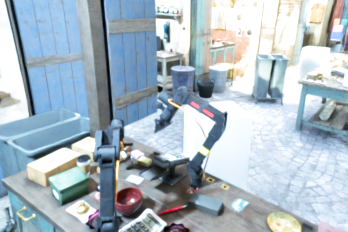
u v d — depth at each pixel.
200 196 1.333
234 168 2.486
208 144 1.334
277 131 4.106
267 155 3.441
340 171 3.202
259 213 1.288
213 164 2.400
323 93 3.815
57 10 2.643
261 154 3.454
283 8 7.683
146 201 1.330
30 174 1.458
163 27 5.526
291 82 6.785
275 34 7.973
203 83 5.596
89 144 1.679
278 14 7.801
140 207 1.292
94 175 1.512
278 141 3.807
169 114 1.352
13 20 2.378
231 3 8.017
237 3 7.945
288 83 6.686
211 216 1.255
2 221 2.365
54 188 1.306
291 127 4.264
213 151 2.356
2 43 2.354
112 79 1.875
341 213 2.574
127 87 2.005
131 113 2.096
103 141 1.060
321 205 2.649
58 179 1.332
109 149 1.031
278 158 3.388
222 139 2.346
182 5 5.254
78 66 2.923
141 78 2.107
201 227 1.195
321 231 1.104
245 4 7.977
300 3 7.991
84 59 1.785
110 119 2.047
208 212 1.270
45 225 1.320
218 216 1.257
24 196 1.359
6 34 2.364
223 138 2.346
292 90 6.145
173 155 1.483
